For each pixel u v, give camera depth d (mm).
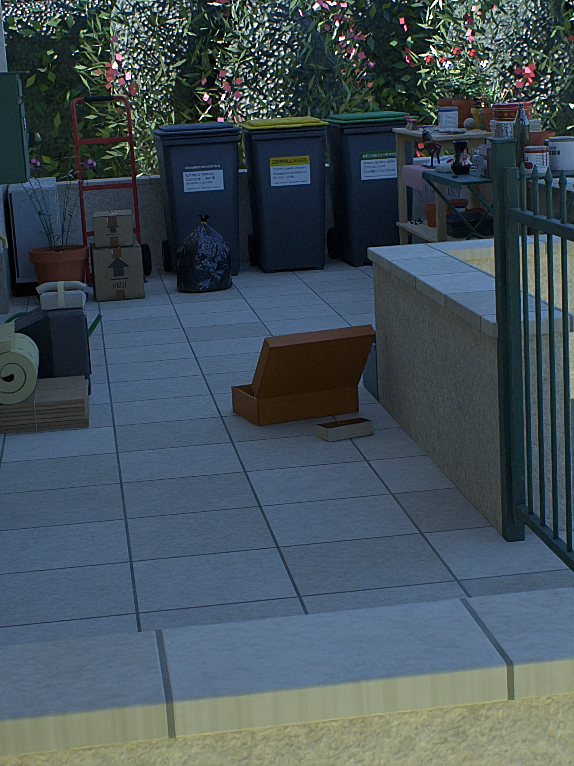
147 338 7421
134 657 1873
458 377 4478
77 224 9756
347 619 1958
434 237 8236
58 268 8556
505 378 3995
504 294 3949
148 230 9826
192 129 9142
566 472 3577
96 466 5108
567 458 3568
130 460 5160
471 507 4416
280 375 5441
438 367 4728
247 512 4494
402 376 5294
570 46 11923
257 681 1780
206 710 1749
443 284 4678
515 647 1836
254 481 4817
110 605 3788
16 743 1726
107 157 12120
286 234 9333
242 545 4193
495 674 1790
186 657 1864
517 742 1828
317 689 1763
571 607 1954
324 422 5532
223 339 7278
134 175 9370
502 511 4109
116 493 4773
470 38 12453
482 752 1824
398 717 1800
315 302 8200
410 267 5080
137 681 1800
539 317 3709
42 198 8712
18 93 4231
